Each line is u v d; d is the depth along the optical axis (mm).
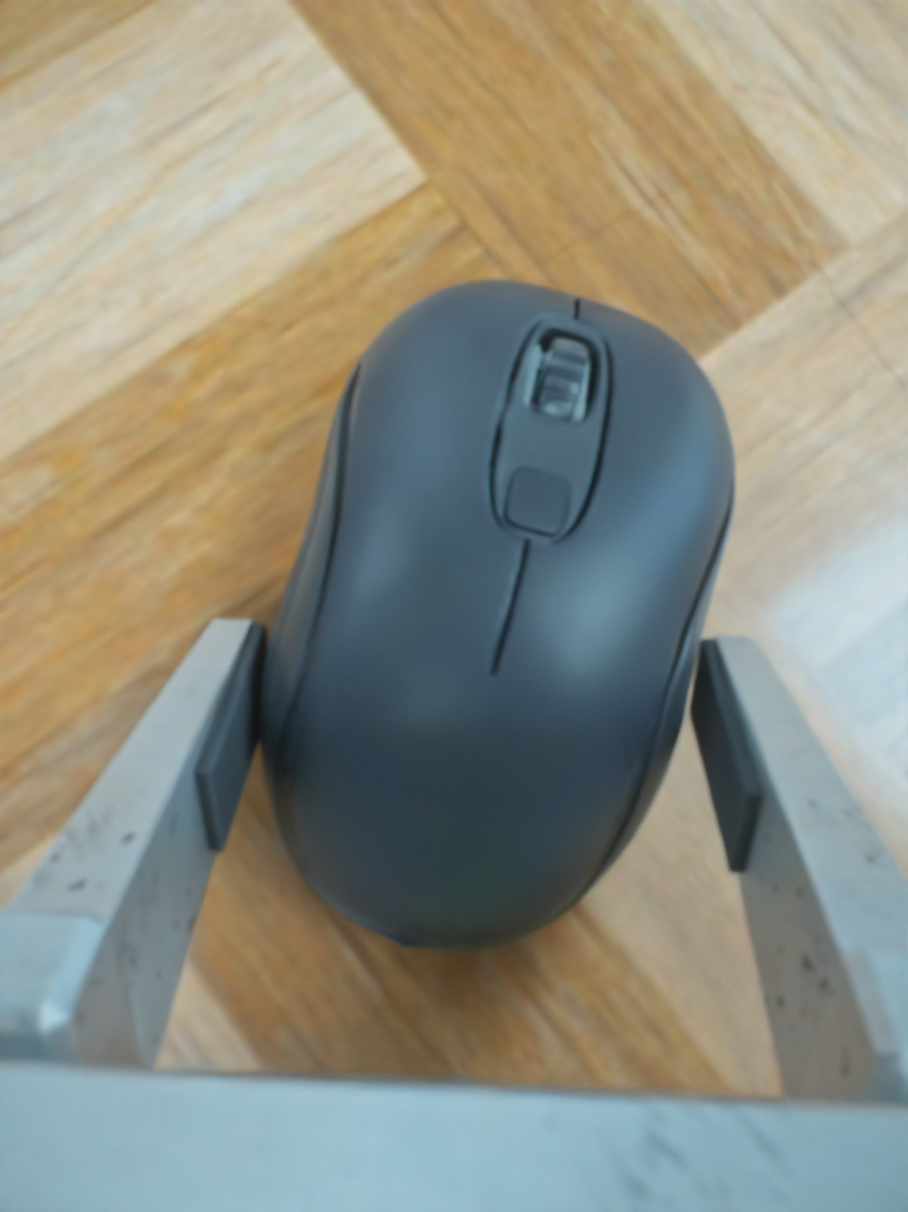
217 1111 68
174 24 170
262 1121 67
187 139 167
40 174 164
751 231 173
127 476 158
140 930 100
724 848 124
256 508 158
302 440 161
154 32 170
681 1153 65
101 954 87
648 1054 150
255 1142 66
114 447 158
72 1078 70
